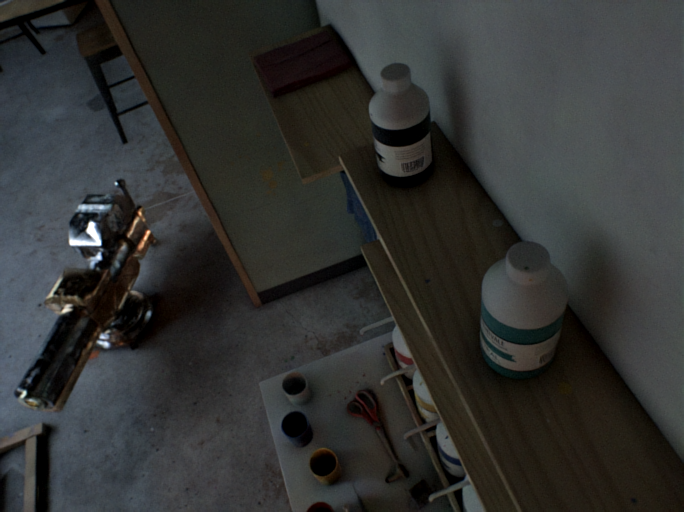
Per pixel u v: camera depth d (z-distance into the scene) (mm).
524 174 830
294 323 2867
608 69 561
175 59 1906
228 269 3159
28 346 3086
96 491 2523
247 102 2104
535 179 801
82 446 2668
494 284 693
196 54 1916
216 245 3284
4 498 2582
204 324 2963
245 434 2558
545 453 724
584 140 646
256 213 2508
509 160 863
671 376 648
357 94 1564
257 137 2227
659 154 533
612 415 737
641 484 684
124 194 3074
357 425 1546
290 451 1536
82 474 2584
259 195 2440
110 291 2828
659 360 660
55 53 5013
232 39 1917
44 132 4300
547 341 712
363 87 1578
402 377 1596
